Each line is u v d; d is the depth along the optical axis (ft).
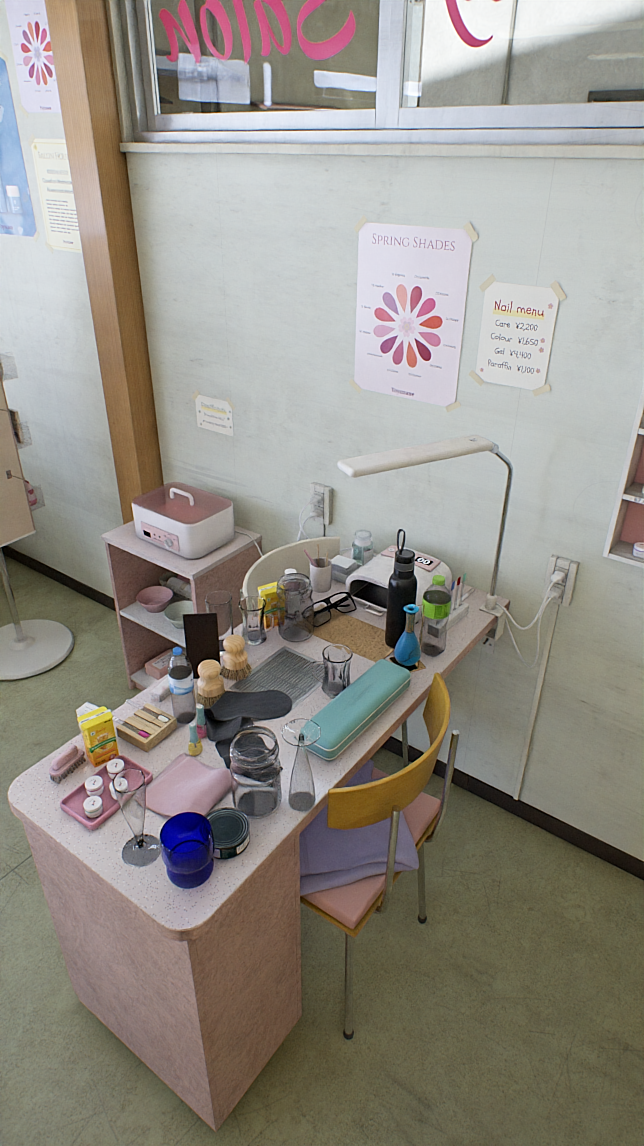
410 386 5.999
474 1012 5.638
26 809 4.285
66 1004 5.677
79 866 4.036
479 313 5.397
